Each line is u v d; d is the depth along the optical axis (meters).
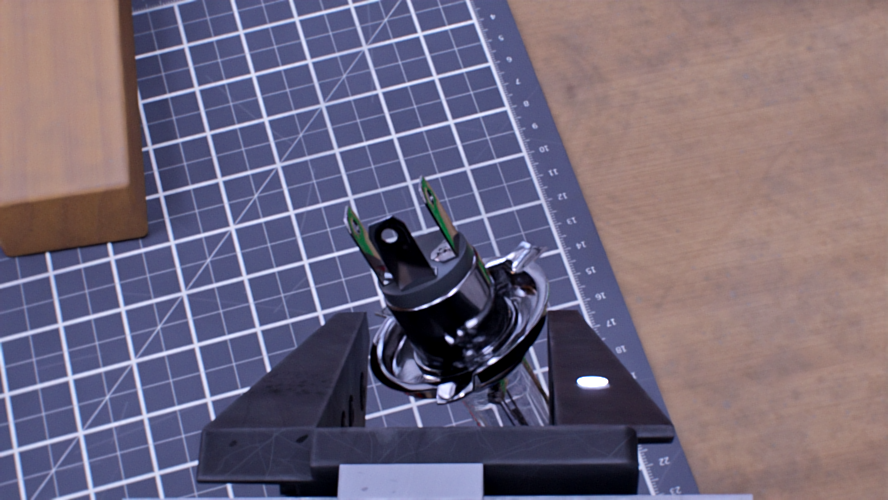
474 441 0.274
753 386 0.673
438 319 0.359
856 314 0.688
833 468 0.653
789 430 0.662
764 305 0.692
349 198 0.724
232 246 0.713
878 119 0.738
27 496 0.657
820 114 0.741
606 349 0.336
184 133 0.745
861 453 0.656
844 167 0.726
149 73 0.763
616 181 0.727
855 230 0.709
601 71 0.758
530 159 0.731
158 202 0.727
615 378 0.312
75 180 0.684
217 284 0.704
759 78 0.752
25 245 0.707
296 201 0.724
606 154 0.734
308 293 0.700
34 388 0.682
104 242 0.714
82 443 0.668
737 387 0.673
